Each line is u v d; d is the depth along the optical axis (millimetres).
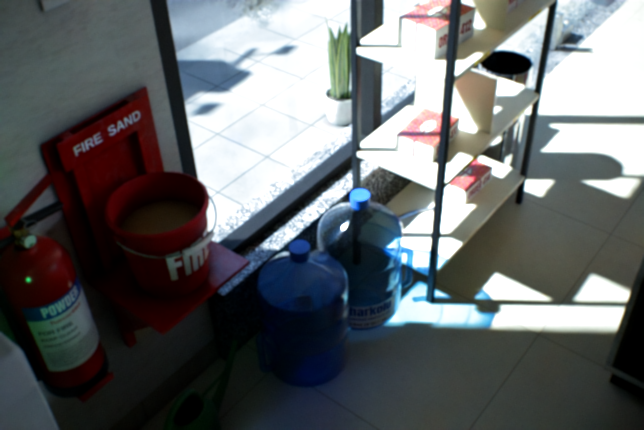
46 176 1406
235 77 3683
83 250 1674
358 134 2269
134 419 2099
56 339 1501
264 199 2410
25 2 1330
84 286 1735
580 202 2854
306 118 3373
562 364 2264
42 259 1414
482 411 2146
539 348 2315
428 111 2360
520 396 2180
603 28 3966
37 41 1382
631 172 2988
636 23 4002
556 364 2265
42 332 1480
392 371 2268
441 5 2063
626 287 2502
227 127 3339
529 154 2703
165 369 2126
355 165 2343
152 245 1530
